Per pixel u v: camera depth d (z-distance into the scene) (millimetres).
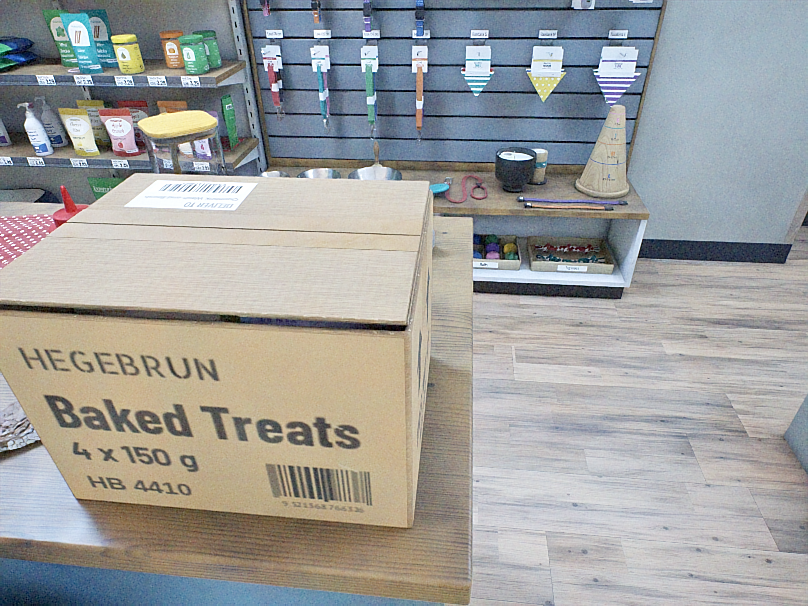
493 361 1976
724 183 2342
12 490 482
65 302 347
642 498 1494
